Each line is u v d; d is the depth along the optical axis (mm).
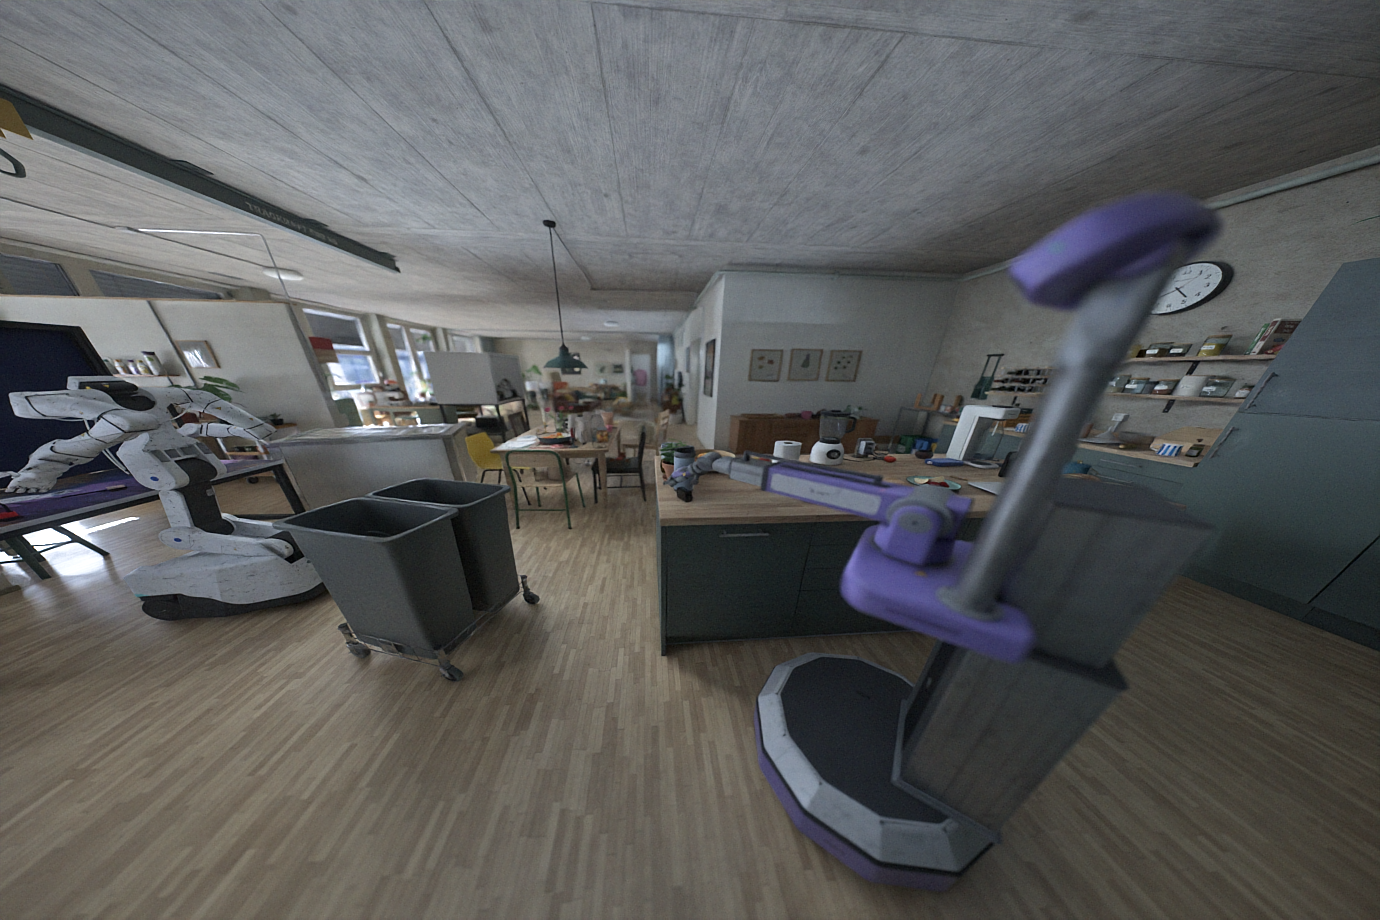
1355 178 1828
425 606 1215
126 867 831
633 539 2477
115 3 1144
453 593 1321
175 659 1421
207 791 981
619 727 1170
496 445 5497
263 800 962
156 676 1342
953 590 593
